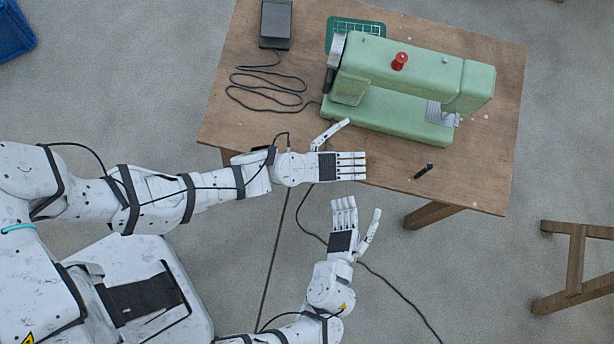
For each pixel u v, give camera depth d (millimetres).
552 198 2280
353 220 1322
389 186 1459
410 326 2088
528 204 2261
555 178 2303
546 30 2474
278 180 1220
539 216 2254
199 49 2266
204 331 1643
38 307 674
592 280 1812
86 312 837
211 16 2308
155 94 2198
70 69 2184
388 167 1472
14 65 2163
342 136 1478
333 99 1409
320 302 1206
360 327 2067
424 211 1930
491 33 2438
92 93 2171
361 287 2103
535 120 2358
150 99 2191
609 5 2544
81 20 2239
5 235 785
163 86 2210
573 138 2358
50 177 894
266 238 2108
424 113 1456
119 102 2174
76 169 2092
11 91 2137
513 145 1528
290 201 2154
